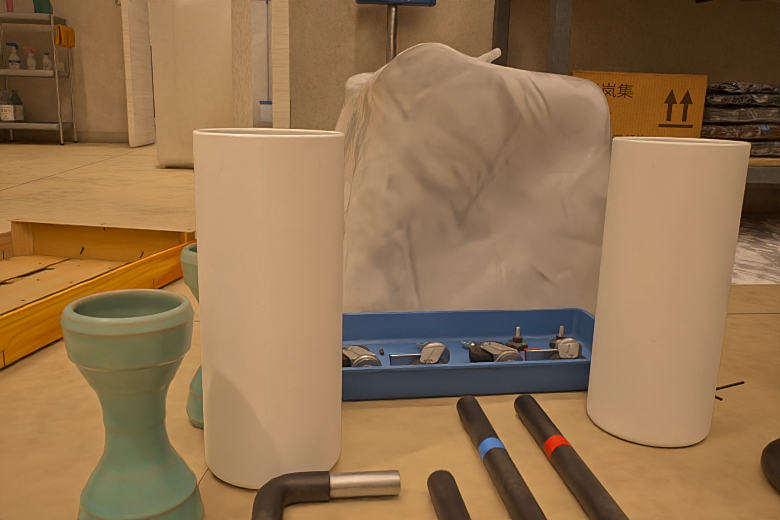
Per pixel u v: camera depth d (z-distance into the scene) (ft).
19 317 2.809
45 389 2.577
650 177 2.092
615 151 2.220
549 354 2.865
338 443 2.069
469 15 6.899
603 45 7.140
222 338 1.847
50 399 2.494
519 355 2.736
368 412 2.458
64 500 1.873
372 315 3.130
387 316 3.142
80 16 15.889
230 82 10.458
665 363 2.178
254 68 28.197
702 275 2.109
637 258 2.159
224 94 10.497
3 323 2.721
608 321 2.285
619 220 2.204
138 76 15.177
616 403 2.287
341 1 6.715
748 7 7.242
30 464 2.051
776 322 3.658
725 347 3.245
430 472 2.067
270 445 1.890
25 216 6.233
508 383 2.613
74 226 4.523
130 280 3.627
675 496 1.974
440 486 1.851
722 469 2.131
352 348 2.766
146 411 1.621
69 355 1.550
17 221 4.497
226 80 10.450
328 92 6.898
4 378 2.667
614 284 2.245
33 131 16.308
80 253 4.542
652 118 5.610
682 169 2.042
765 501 1.961
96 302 1.686
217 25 10.265
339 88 6.903
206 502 1.882
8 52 15.871
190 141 10.647
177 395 2.556
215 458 1.962
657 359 2.182
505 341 3.206
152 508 1.620
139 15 15.233
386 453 2.173
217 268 1.808
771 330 3.520
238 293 1.796
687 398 2.204
